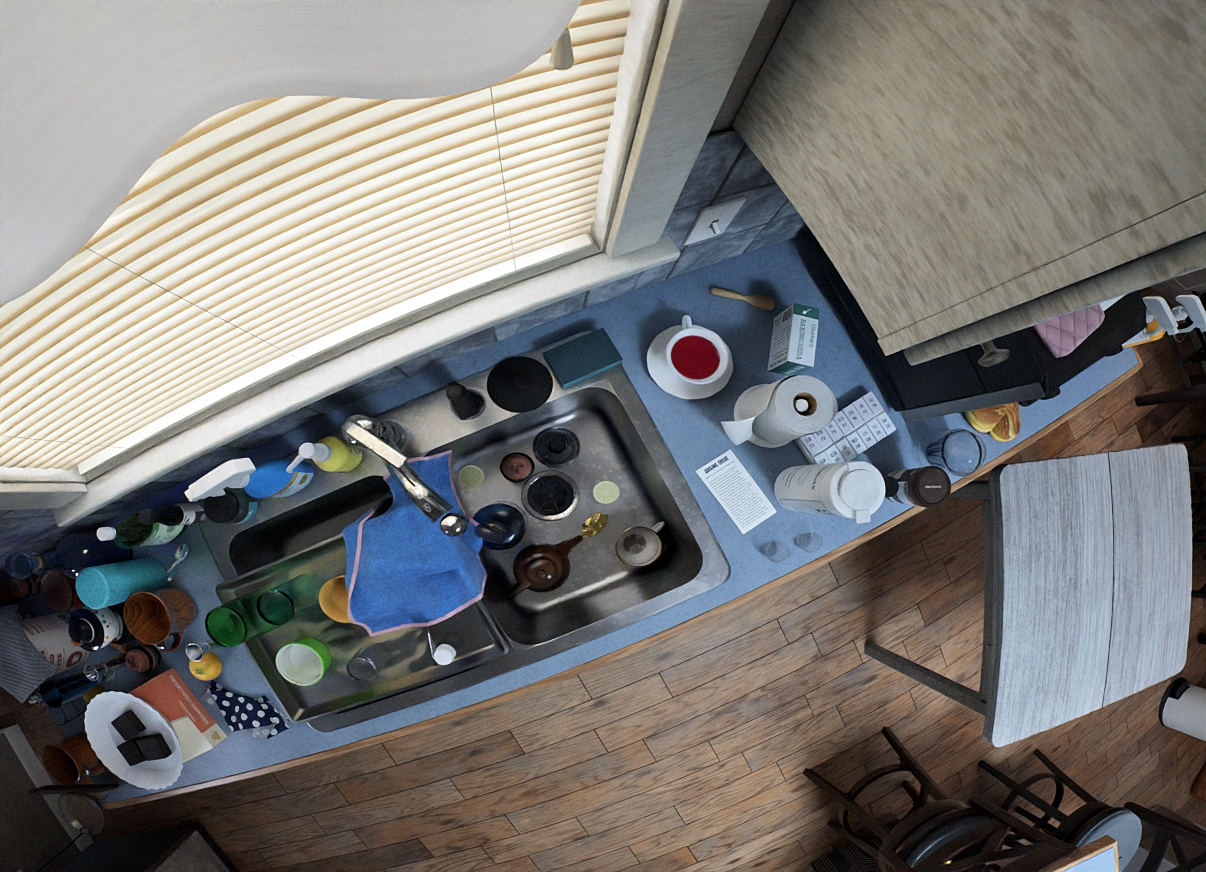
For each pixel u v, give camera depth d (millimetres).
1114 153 171
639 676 1774
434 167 400
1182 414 1931
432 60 156
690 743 1759
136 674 848
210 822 1668
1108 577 1072
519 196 504
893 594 1818
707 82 356
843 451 895
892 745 1673
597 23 291
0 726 1650
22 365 359
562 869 1705
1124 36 131
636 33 314
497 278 673
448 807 1715
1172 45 116
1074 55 157
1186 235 159
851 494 702
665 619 888
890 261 382
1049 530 1075
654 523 1081
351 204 405
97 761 782
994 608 1089
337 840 1686
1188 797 1780
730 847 1728
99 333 390
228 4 122
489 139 392
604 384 909
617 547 1053
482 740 1741
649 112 383
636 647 883
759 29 318
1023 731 1036
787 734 1770
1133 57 134
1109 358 957
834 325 934
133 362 465
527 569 980
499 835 1711
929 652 1806
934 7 204
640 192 528
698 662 1782
